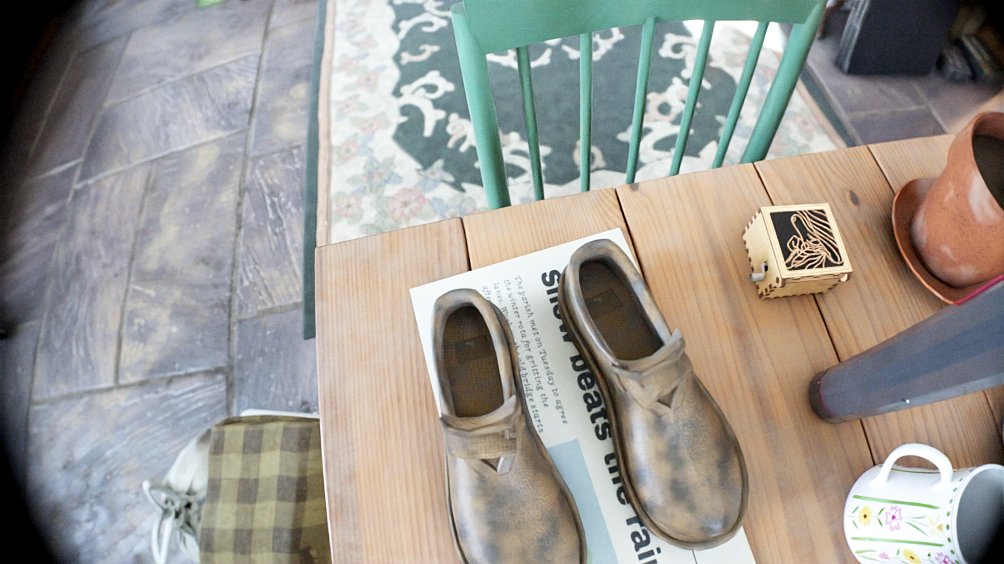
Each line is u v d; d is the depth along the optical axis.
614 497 0.318
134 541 0.991
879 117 1.367
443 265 0.409
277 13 1.781
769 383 0.349
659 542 0.304
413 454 0.347
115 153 1.545
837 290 0.375
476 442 0.277
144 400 1.146
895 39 1.303
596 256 0.343
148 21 1.909
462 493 0.286
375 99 1.493
